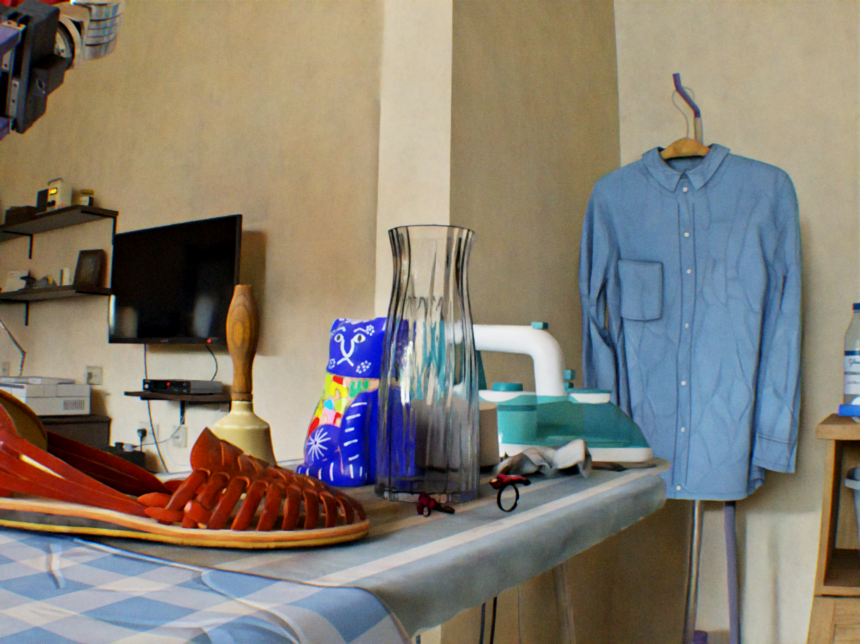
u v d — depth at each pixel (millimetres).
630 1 2091
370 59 2583
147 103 3246
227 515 401
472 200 1405
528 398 941
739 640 1644
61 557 362
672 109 2026
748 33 1905
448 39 1351
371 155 2563
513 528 494
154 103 3218
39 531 412
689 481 1585
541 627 1671
